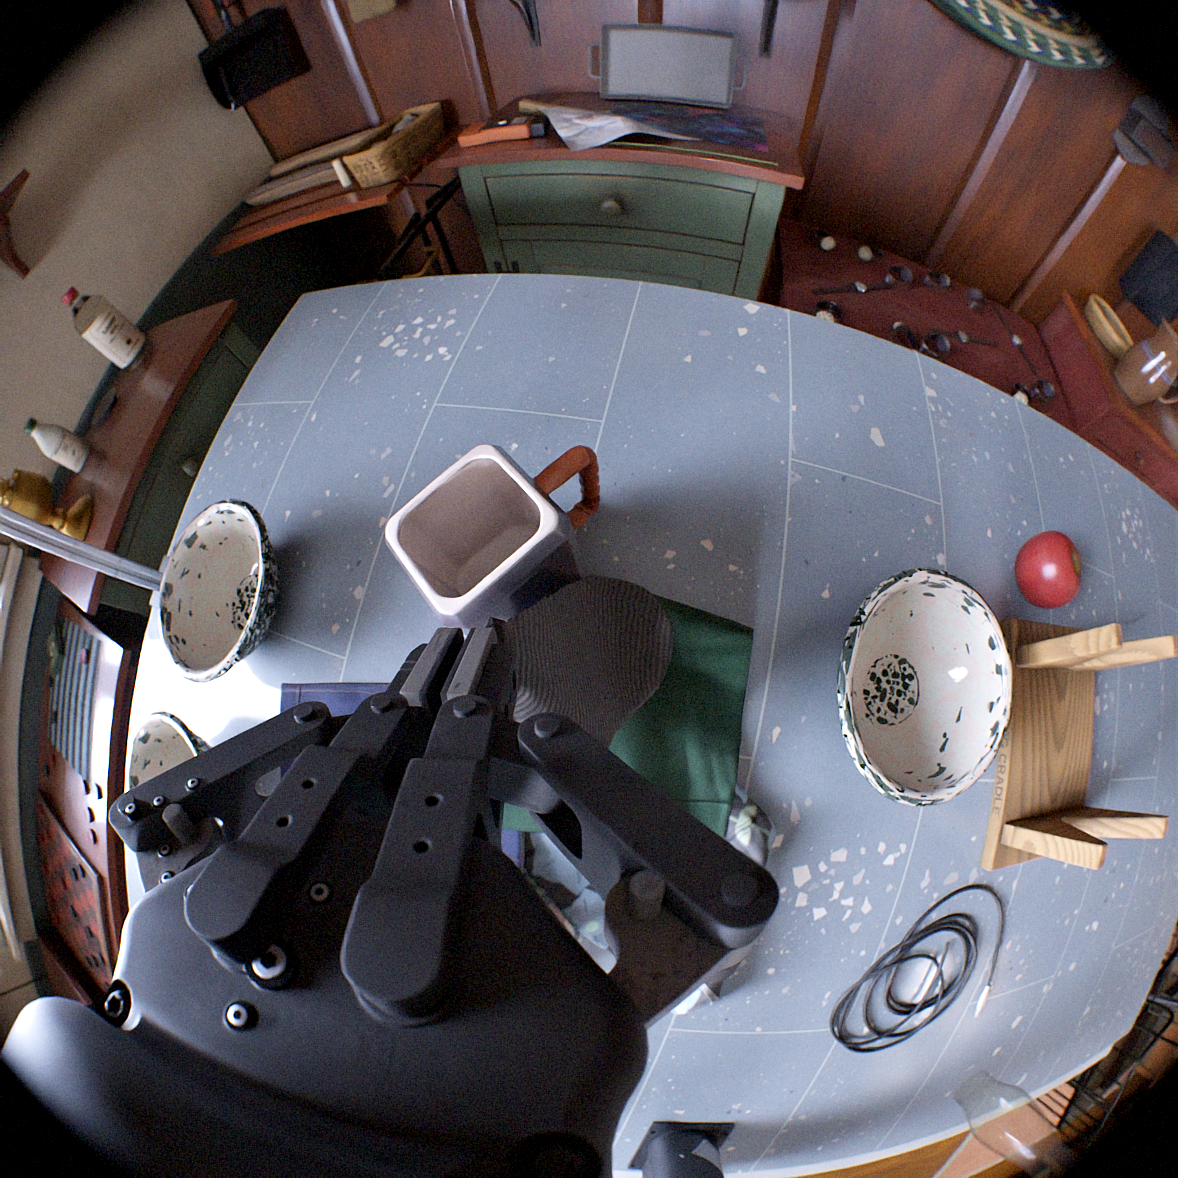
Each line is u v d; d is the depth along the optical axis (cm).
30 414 35.3
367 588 33.1
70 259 29.3
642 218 58.0
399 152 53.3
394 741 8.3
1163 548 27.8
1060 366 61.9
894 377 35.2
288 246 89.4
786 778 27.7
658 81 48.4
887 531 31.4
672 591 31.4
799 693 29.0
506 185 54.4
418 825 5.6
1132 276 30.7
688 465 33.8
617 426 35.0
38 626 45.7
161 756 27.6
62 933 30.5
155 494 51.2
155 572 31.4
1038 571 25.3
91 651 46.0
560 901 25.0
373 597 32.8
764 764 28.0
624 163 47.9
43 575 46.3
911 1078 17.6
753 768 28.0
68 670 45.7
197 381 53.3
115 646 45.8
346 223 94.7
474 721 8.7
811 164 60.4
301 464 36.8
